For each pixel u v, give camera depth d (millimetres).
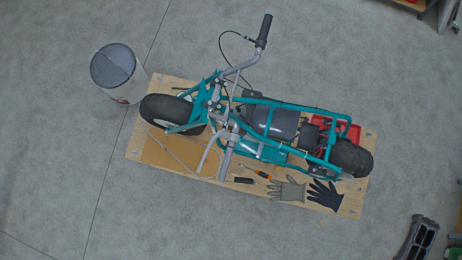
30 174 2389
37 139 2449
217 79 1255
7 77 2571
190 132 1800
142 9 2679
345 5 2682
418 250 2137
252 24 2636
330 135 1405
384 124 2459
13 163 2407
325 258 2257
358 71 2550
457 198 2327
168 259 2264
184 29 2631
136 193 2362
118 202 2348
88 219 2320
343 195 1901
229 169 1945
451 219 2293
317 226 2307
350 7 2678
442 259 2226
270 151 1748
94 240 2287
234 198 2354
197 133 1800
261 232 2303
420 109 2485
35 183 2374
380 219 2309
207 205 2344
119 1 2703
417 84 2530
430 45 2611
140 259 2262
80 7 2702
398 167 2389
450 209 2310
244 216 2327
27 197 2349
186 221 2321
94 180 2381
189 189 2368
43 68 2580
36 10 2715
